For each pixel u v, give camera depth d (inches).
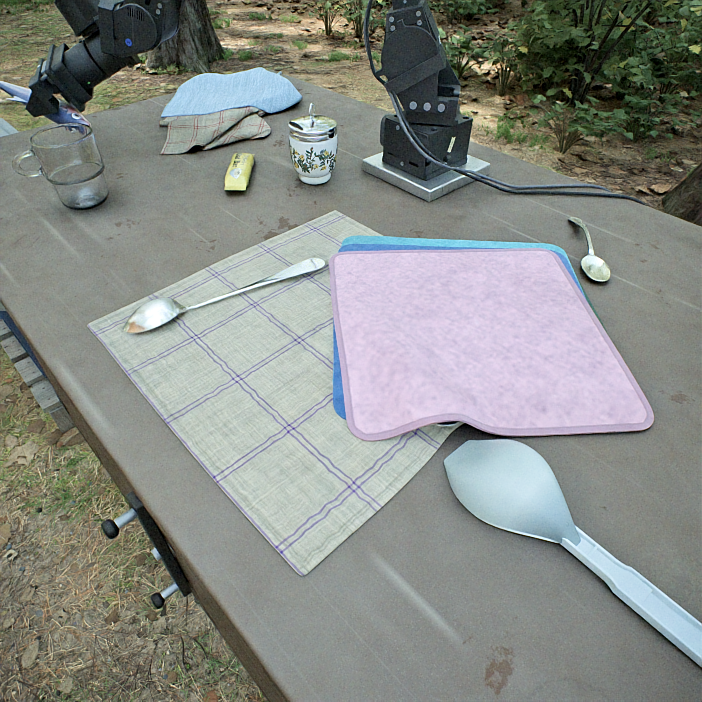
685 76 134.24
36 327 20.78
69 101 30.97
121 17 27.21
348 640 12.50
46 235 25.89
